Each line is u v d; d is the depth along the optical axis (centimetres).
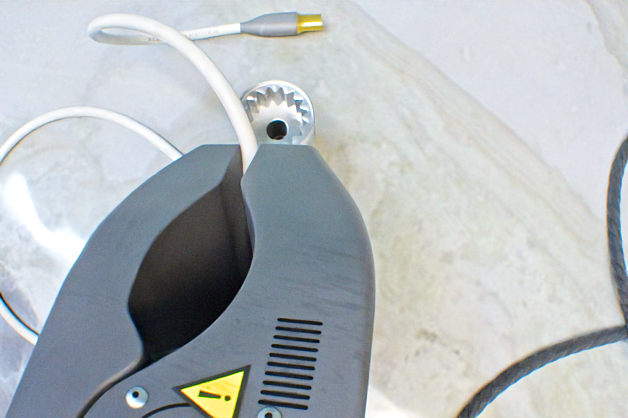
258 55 24.6
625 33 24.6
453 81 24.1
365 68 24.3
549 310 21.6
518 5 25.0
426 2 25.1
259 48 24.7
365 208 22.9
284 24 23.9
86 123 24.2
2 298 22.4
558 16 24.9
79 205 23.3
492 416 20.7
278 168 13.4
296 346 8.6
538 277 21.9
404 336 21.6
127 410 7.7
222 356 8.6
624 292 20.4
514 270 22.1
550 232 22.4
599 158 23.1
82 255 10.5
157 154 23.7
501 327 21.5
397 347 21.5
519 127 23.5
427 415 20.8
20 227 23.2
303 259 10.2
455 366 21.3
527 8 25.0
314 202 11.8
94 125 24.2
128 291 9.7
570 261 22.0
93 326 9.0
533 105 23.7
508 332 21.5
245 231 15.9
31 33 25.6
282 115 20.4
